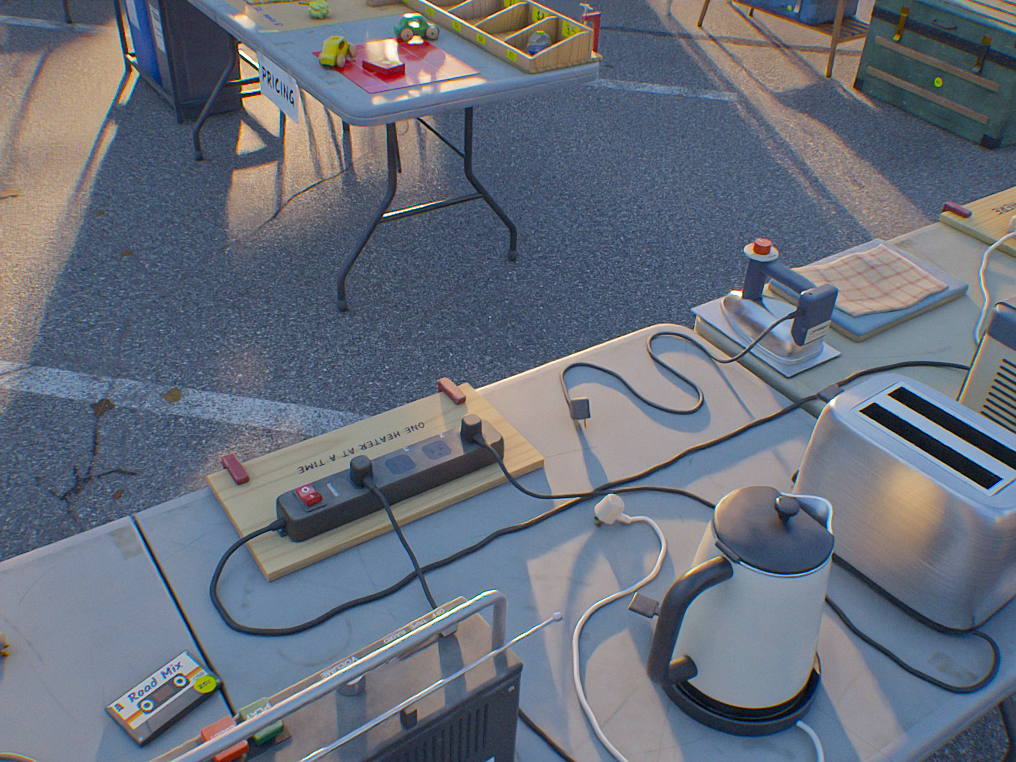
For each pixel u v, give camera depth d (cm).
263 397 264.2
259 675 106.4
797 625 96.7
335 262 322.5
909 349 162.7
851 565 120.9
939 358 161.0
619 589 118.4
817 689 105.5
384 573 118.8
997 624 116.7
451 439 131.3
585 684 107.3
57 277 307.7
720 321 165.7
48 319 289.0
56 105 416.1
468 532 124.9
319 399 264.6
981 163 410.4
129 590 115.0
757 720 102.5
